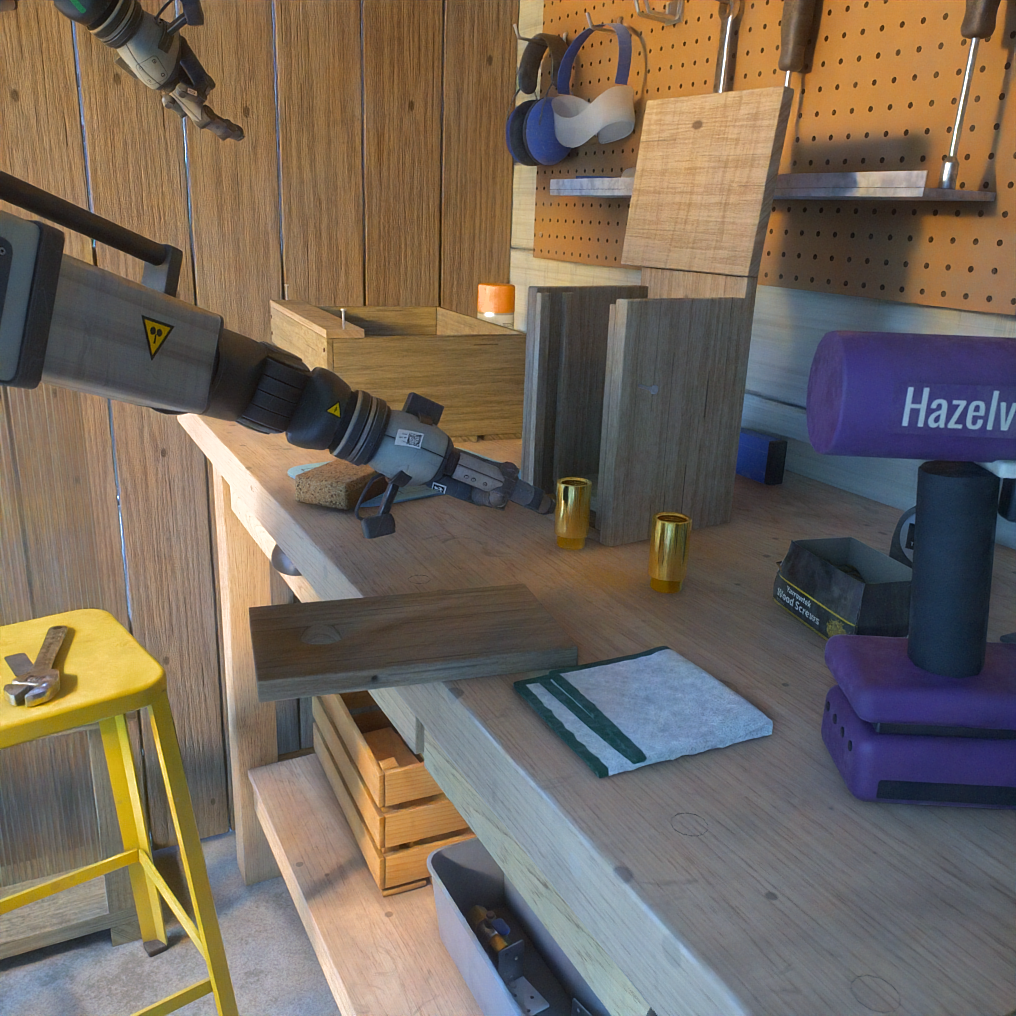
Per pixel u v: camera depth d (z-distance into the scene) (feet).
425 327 5.088
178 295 4.934
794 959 1.283
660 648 2.112
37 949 5.090
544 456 3.182
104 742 4.530
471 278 5.682
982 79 2.840
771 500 3.405
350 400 2.488
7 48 4.290
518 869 2.193
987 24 2.627
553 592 2.497
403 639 2.077
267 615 2.171
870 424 1.438
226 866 5.783
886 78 3.140
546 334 3.016
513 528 2.991
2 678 3.600
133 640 3.952
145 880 4.946
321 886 4.480
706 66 3.909
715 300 2.819
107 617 4.159
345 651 2.010
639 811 1.589
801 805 1.623
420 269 5.515
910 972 1.268
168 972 4.973
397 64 5.118
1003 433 1.428
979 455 1.478
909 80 3.063
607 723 1.804
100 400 4.903
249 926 5.311
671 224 3.050
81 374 1.777
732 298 2.859
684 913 1.360
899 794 1.607
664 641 2.233
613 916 1.457
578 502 2.759
